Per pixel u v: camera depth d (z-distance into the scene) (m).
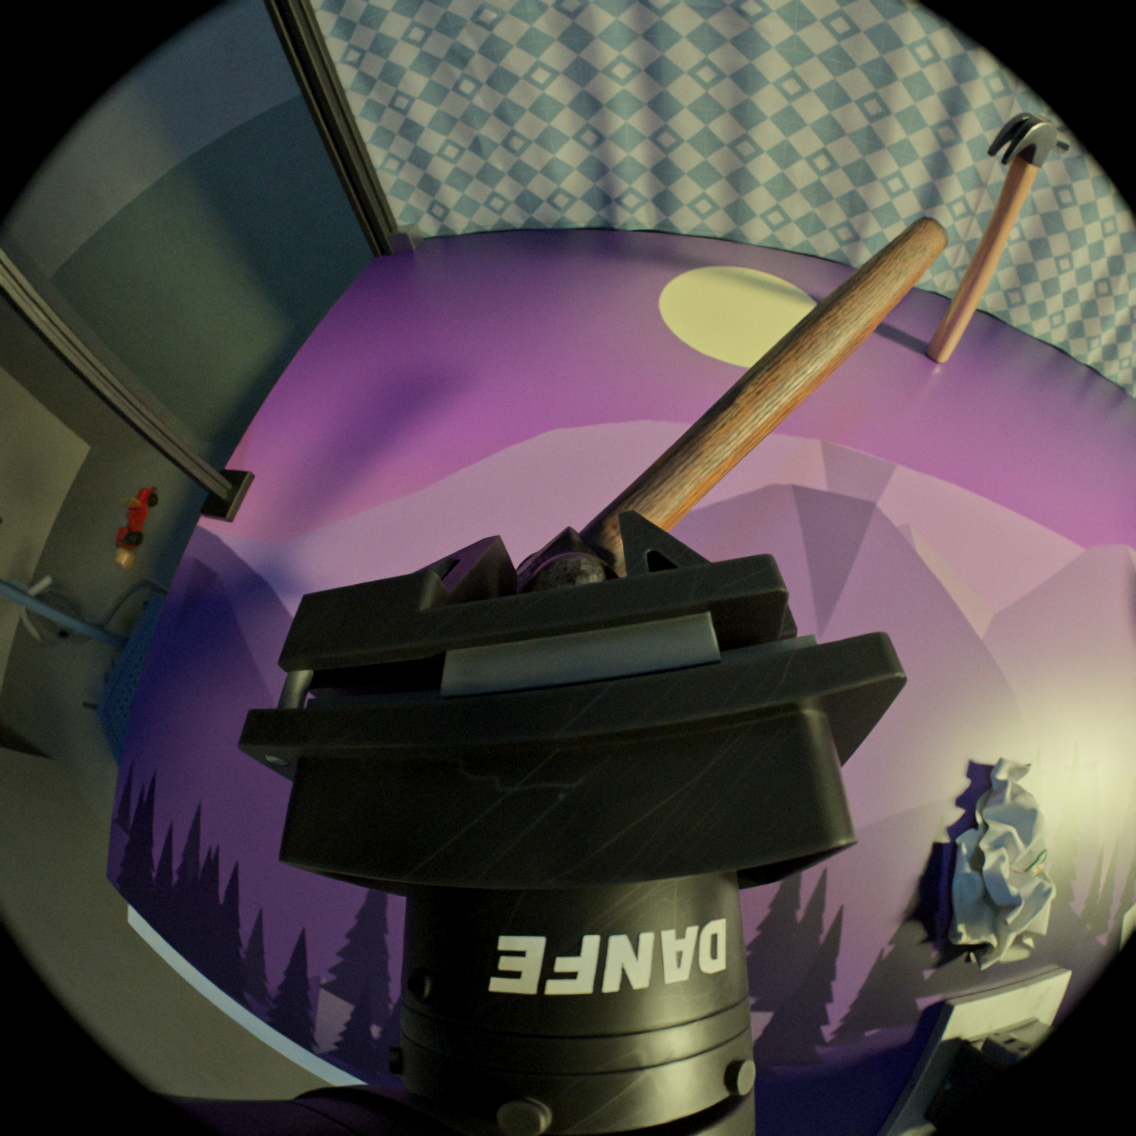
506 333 0.472
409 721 0.061
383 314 0.527
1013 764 0.227
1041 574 0.294
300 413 0.472
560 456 0.396
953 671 0.282
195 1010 0.476
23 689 1.275
